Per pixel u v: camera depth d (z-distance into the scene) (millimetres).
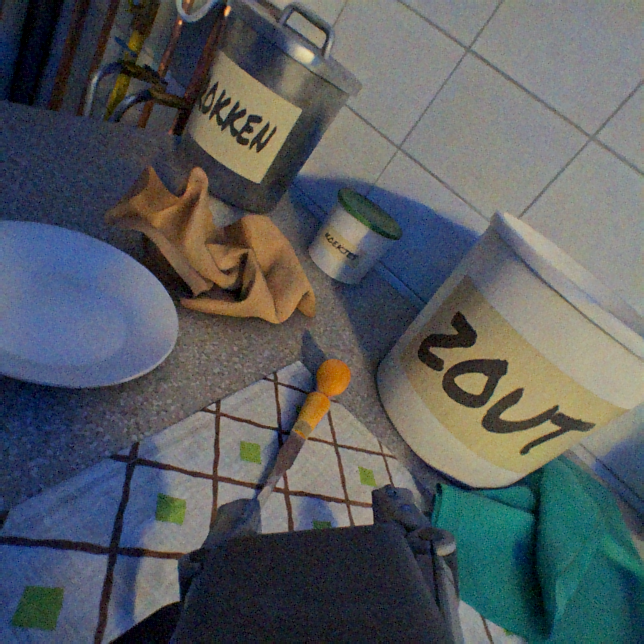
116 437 261
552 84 570
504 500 408
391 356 458
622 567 462
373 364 493
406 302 689
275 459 307
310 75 499
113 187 458
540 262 326
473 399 371
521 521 396
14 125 439
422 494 377
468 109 622
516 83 590
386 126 681
